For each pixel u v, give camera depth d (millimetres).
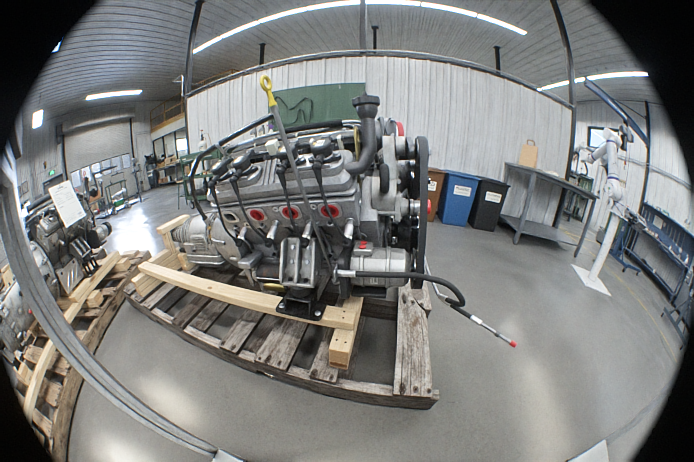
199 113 2523
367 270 547
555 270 1401
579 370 520
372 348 858
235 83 2208
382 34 3617
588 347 609
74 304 502
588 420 269
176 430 203
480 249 1738
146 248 1640
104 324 676
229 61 4526
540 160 1825
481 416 523
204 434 449
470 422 514
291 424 551
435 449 453
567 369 561
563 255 1700
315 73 2028
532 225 2034
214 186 471
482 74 1547
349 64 1895
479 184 2005
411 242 689
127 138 4867
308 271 638
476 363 741
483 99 1727
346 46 4546
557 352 672
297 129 481
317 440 507
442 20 2378
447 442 467
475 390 627
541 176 1451
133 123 4858
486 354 774
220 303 1035
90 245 764
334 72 1987
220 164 469
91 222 724
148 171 6355
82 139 2663
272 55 4824
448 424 527
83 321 658
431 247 1738
